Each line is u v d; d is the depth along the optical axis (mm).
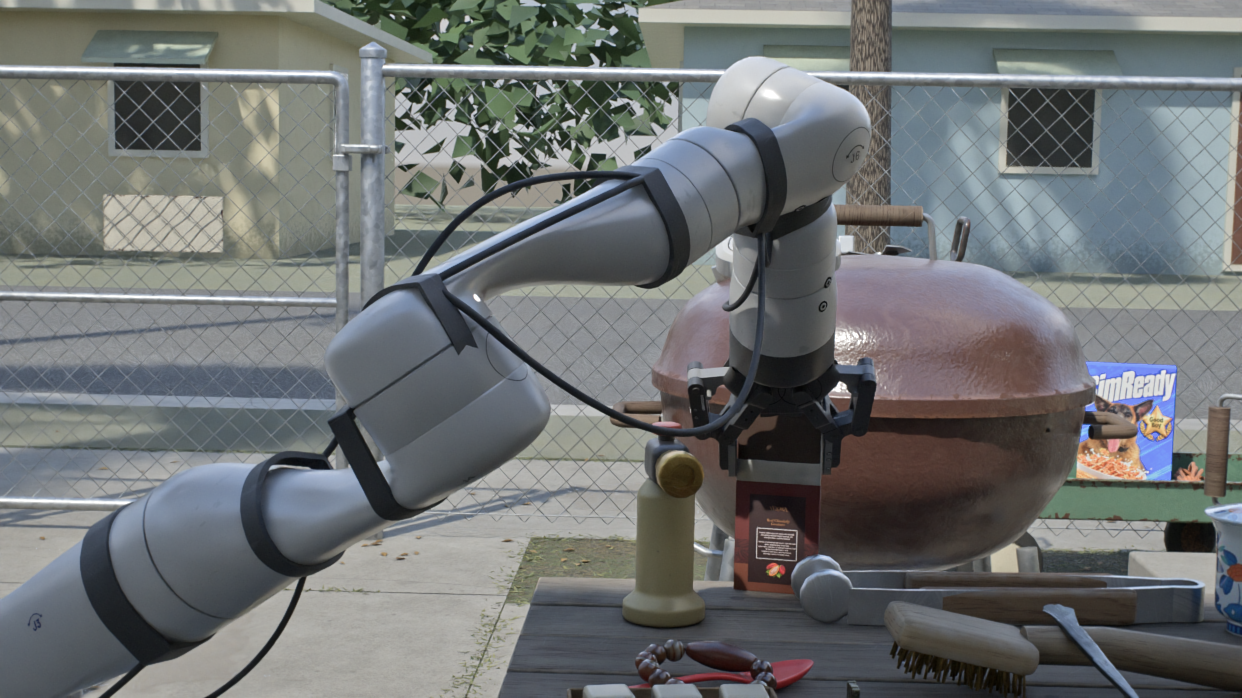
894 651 1099
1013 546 3800
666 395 1883
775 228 1125
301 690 3113
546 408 924
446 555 4221
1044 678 1120
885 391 1699
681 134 1051
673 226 1000
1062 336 1805
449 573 4034
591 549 4319
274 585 986
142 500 1011
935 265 1843
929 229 1912
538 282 983
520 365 924
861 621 1245
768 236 1123
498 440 899
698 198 1015
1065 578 1297
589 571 4084
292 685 3142
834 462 1320
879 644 1201
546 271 973
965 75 4222
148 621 999
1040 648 1077
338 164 4284
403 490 916
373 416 906
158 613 994
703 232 1020
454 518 4669
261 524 955
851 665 1141
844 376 1260
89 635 1015
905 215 1902
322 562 983
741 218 1048
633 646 1177
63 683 1039
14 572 3964
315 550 957
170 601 988
